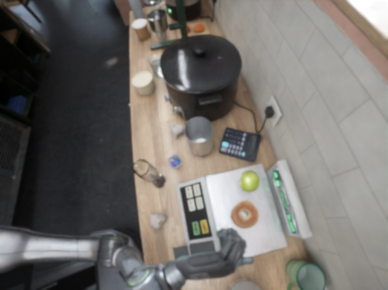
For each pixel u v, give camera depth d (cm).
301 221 46.7
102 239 59.8
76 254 54.7
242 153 75.5
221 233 41.4
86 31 270.8
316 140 46.3
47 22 293.6
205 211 63.1
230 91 68.7
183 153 79.9
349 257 40.2
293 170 62.2
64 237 55.8
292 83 51.7
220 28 112.4
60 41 266.4
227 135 79.7
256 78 77.5
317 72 40.0
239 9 75.2
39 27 289.0
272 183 61.2
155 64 99.7
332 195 43.2
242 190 59.1
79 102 210.5
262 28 60.4
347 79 32.2
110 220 154.5
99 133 190.8
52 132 196.0
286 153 65.3
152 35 113.9
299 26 41.7
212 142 75.3
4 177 149.9
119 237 62.7
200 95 64.6
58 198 164.6
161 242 66.0
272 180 60.8
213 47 67.9
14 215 155.1
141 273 37.3
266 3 53.2
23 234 50.3
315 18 36.0
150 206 71.7
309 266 55.6
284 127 62.9
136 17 118.6
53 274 84.7
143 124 86.9
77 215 157.3
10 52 199.6
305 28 39.9
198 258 36.6
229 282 59.2
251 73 81.7
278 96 62.1
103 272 115.9
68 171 175.4
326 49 35.5
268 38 58.4
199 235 61.3
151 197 73.1
